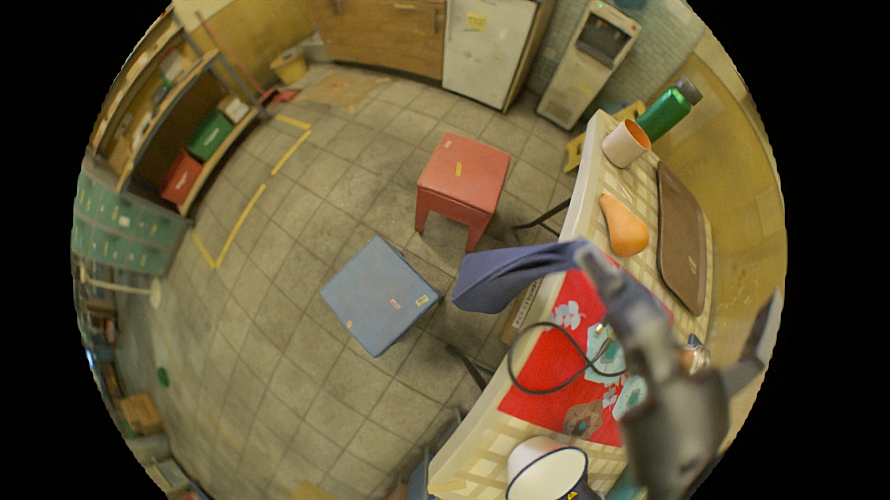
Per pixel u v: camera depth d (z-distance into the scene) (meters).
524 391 0.214
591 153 0.309
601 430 0.194
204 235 1.052
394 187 1.093
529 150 1.158
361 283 0.552
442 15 0.719
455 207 0.661
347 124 1.218
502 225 1.040
